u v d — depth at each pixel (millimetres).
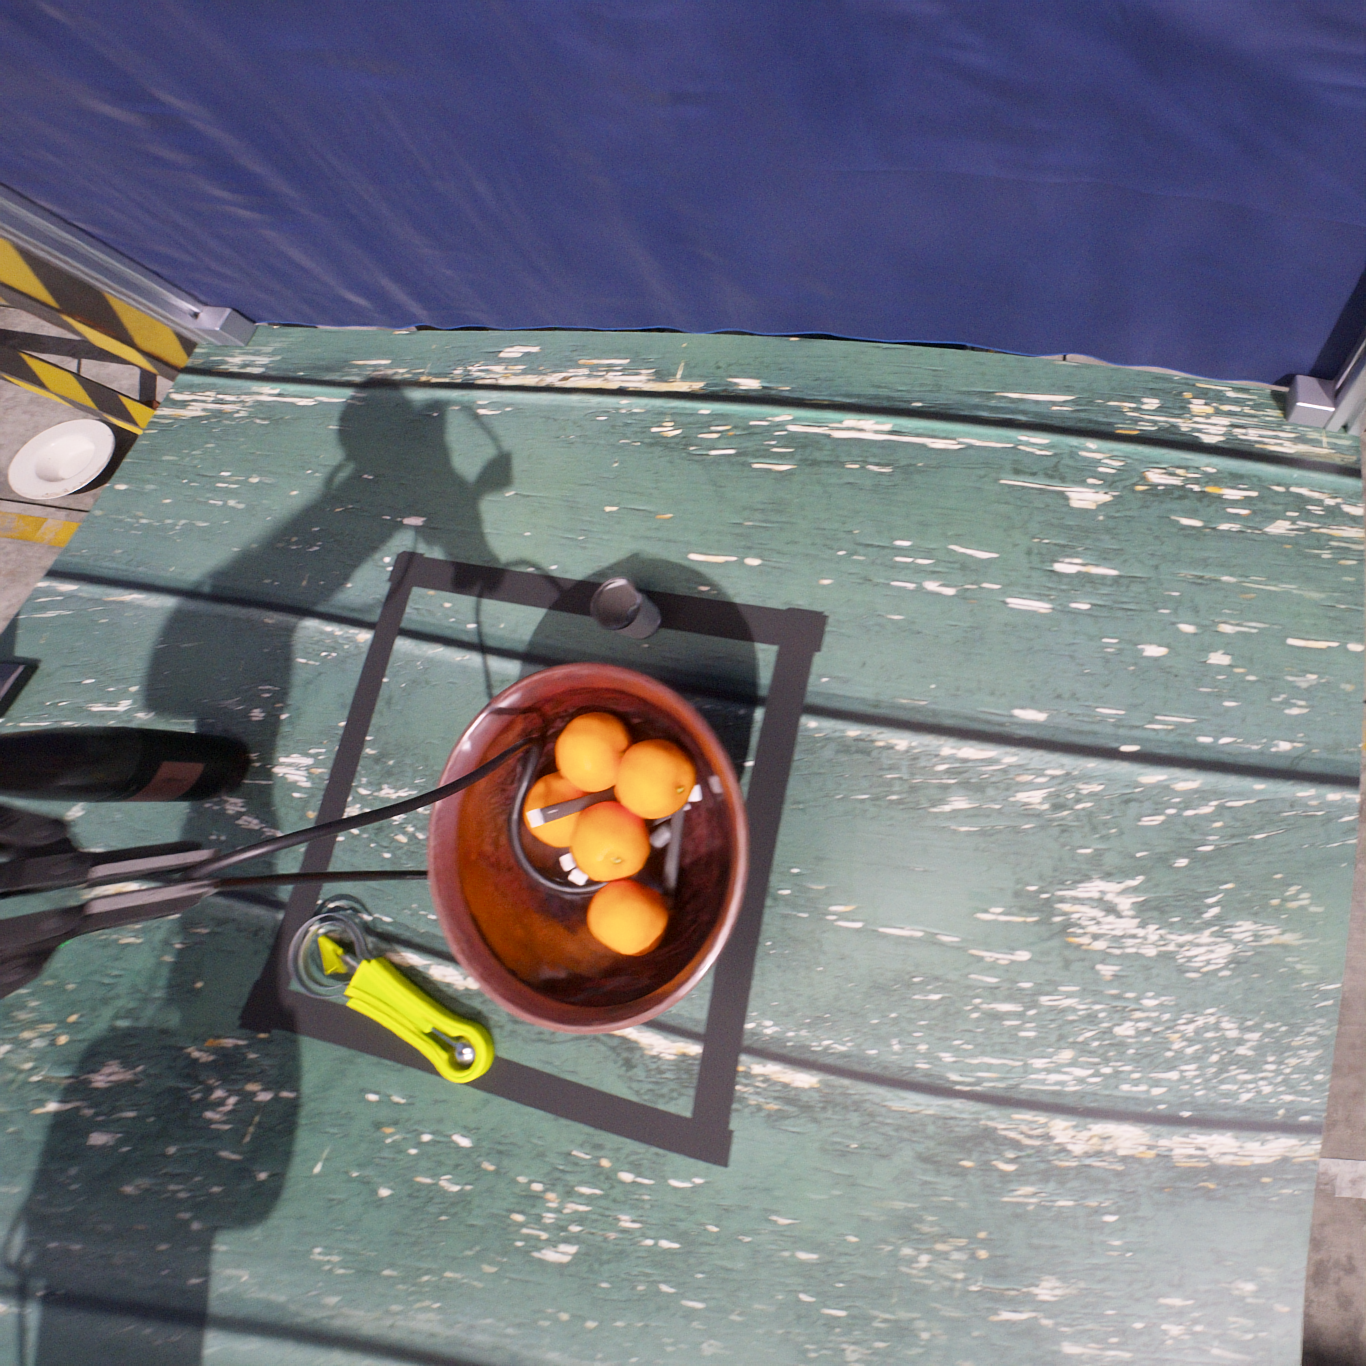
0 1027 593
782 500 725
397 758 659
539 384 786
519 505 739
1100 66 442
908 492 722
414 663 689
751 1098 562
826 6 417
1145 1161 537
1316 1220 1236
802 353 777
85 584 735
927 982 590
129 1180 551
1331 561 687
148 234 710
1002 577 693
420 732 667
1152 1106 551
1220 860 611
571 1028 434
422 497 749
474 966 449
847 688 668
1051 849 620
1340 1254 1213
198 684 691
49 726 682
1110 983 585
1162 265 612
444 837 482
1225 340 687
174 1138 558
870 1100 561
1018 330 728
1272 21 386
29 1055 584
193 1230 537
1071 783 636
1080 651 670
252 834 639
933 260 653
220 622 714
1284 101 435
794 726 659
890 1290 510
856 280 688
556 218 629
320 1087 566
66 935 276
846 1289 511
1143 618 677
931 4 412
